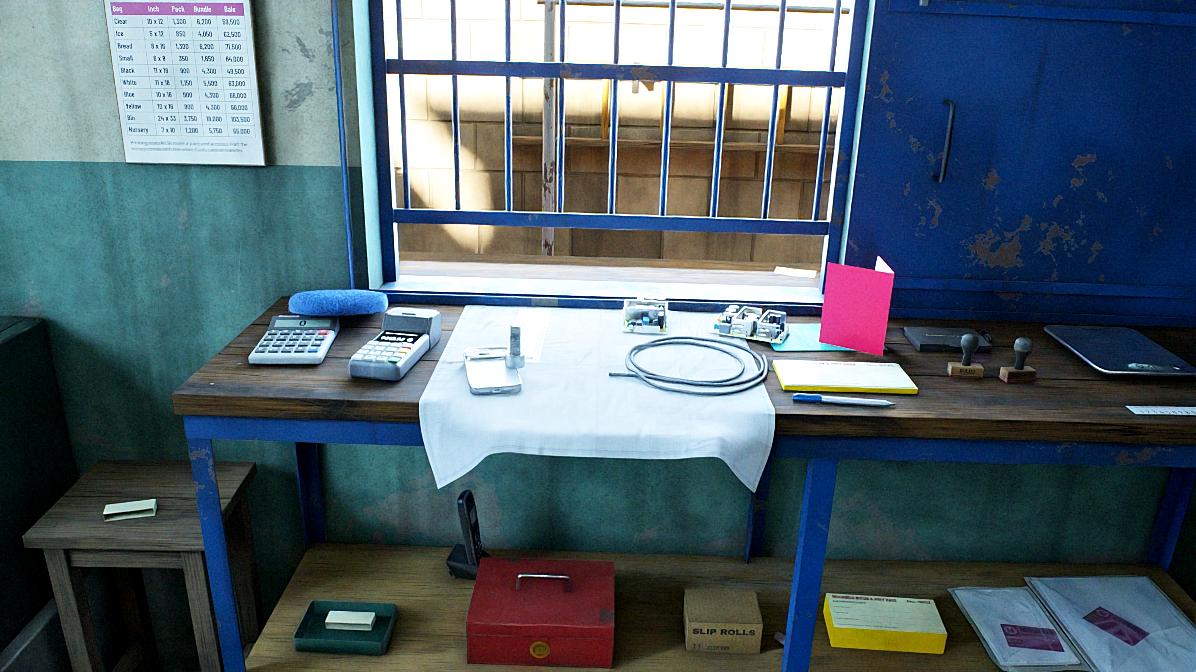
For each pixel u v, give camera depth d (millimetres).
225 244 1648
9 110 1566
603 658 1511
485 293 1665
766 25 4128
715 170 1706
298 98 1553
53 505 1577
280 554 1884
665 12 4117
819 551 1331
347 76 1539
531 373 1348
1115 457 1266
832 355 1458
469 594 1703
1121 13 1455
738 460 1166
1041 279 1625
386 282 1771
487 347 1401
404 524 1851
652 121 4292
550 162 3602
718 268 1928
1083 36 1475
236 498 1647
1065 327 1565
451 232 4502
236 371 1330
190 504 1598
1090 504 1808
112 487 1643
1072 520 1822
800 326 1580
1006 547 1847
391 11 4135
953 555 1856
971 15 1468
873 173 1563
